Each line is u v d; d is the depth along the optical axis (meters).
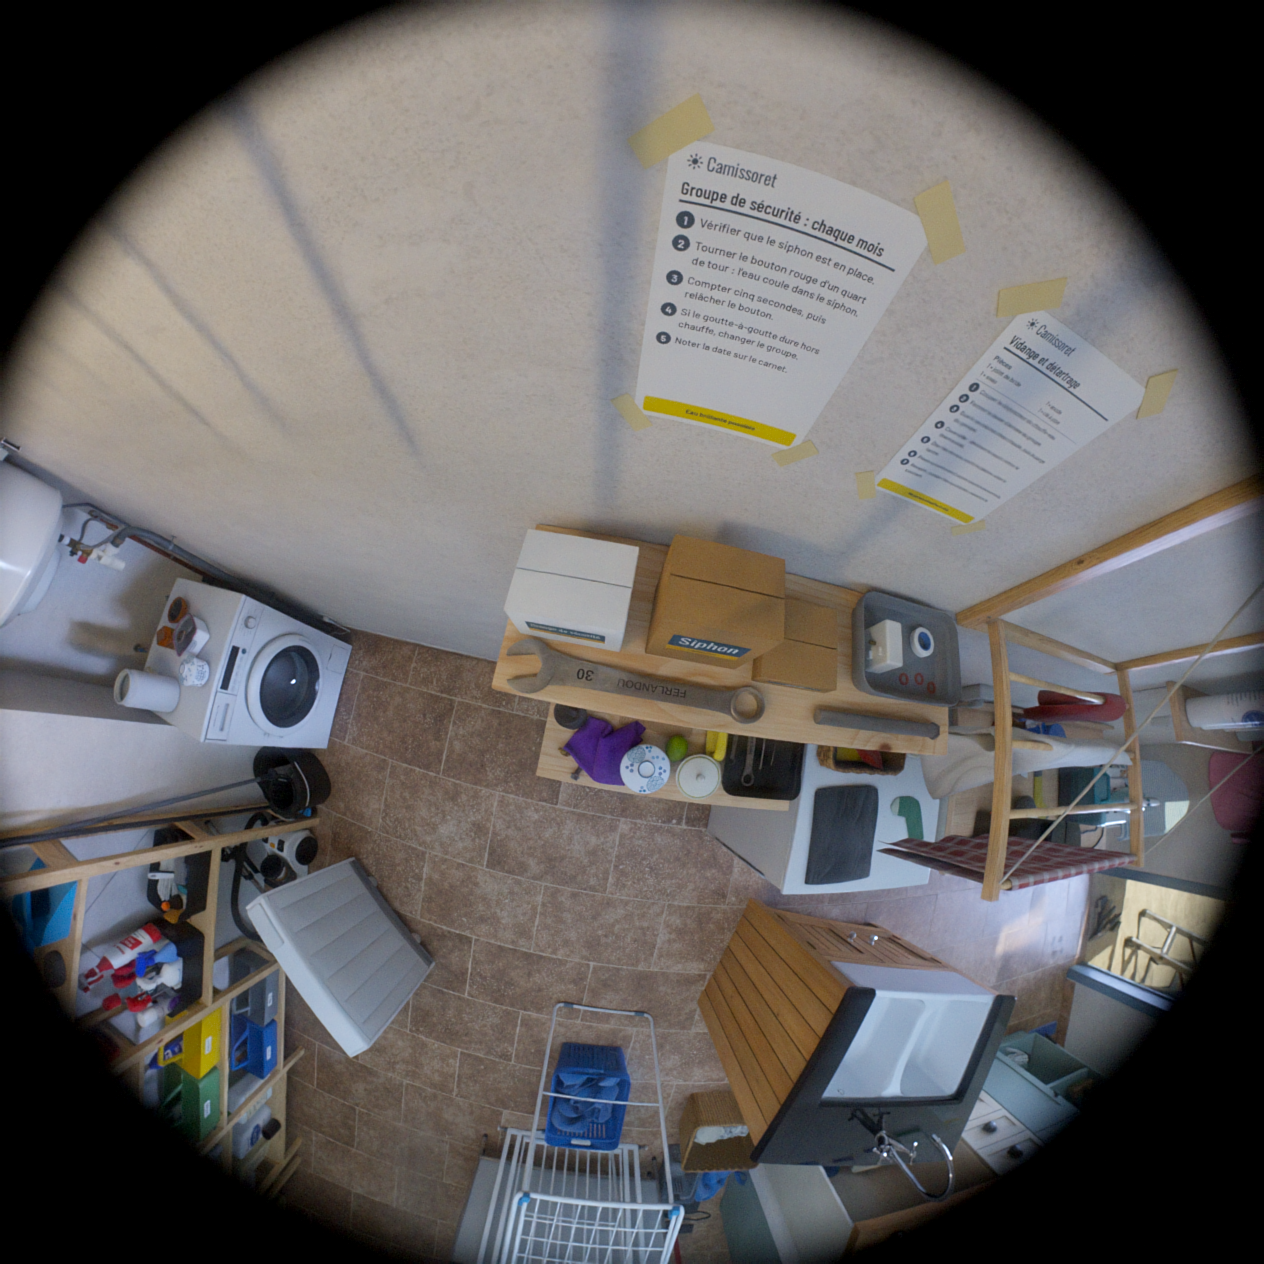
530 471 0.411
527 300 0.206
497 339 0.242
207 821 1.037
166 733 0.883
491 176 0.121
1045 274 0.090
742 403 0.268
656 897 1.571
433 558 0.710
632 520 0.478
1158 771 0.893
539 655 0.457
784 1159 0.509
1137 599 0.273
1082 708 0.445
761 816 1.147
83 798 0.543
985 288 0.114
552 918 1.519
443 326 0.228
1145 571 0.229
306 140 0.085
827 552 0.445
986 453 0.219
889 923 1.503
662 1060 1.270
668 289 0.187
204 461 0.407
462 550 0.653
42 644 0.609
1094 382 0.121
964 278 0.115
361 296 0.193
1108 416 0.132
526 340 0.242
